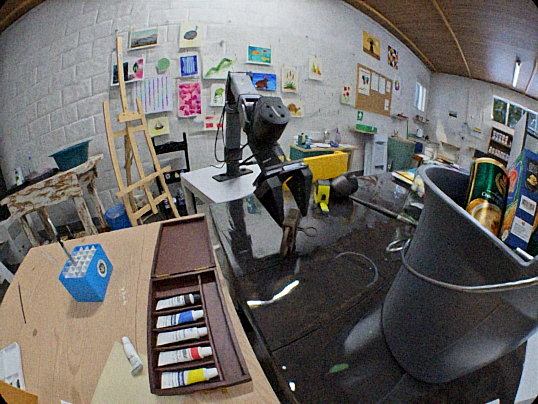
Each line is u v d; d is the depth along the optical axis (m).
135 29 0.918
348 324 0.230
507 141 1.560
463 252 0.092
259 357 0.719
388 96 2.604
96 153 1.283
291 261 0.358
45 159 0.938
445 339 0.093
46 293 0.181
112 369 0.133
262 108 0.298
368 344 0.194
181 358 0.177
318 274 0.327
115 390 0.105
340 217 0.506
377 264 0.340
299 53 1.725
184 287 0.308
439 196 0.114
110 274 0.297
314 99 2.069
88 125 1.124
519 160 0.081
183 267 0.342
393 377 0.137
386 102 2.643
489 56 0.810
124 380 0.126
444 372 0.085
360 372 0.158
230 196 0.650
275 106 0.308
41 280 0.200
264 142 0.363
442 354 0.092
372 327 0.218
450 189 0.217
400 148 2.866
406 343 0.146
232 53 1.468
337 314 0.248
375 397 0.119
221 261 1.326
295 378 0.163
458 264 0.097
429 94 3.249
